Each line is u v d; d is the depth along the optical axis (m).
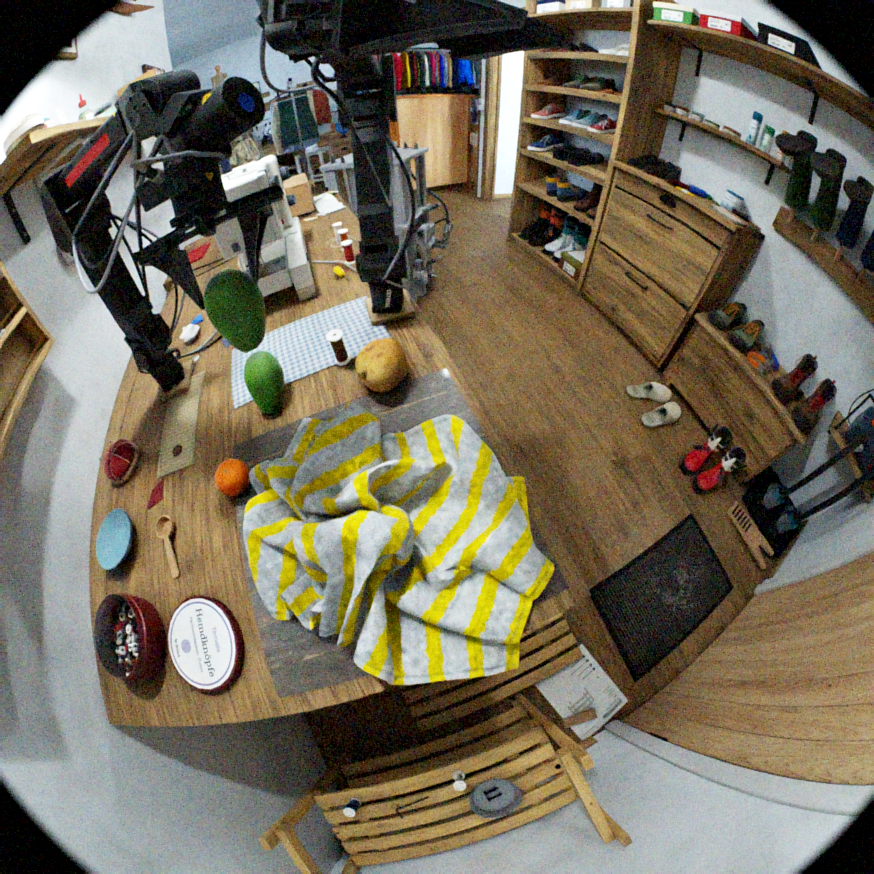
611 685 0.819
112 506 0.374
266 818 0.329
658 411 1.353
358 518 0.284
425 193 1.477
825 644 0.319
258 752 0.482
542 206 1.954
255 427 0.448
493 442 0.429
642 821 0.266
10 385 0.187
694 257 0.991
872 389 0.498
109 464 0.369
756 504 1.092
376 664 0.259
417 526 0.364
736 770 0.232
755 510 1.092
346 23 0.052
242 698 0.259
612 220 1.309
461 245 2.205
